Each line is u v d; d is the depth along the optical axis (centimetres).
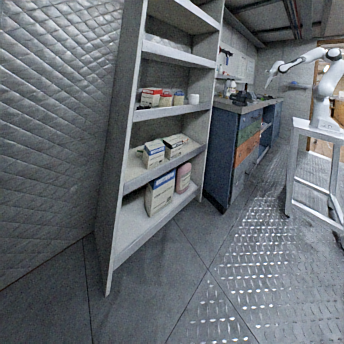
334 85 102.3
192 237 82.1
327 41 208.9
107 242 61.2
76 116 69.5
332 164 115.0
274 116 194.1
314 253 81.3
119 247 65.5
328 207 114.5
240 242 82.4
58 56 62.9
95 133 76.3
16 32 53.6
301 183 125.5
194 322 53.7
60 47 63.2
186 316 54.8
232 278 66.9
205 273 67.6
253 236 86.5
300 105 223.3
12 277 57.7
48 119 62.1
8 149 54.3
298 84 212.8
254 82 281.1
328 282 69.5
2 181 53.8
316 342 52.5
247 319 55.8
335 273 73.3
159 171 73.1
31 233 60.8
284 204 113.0
